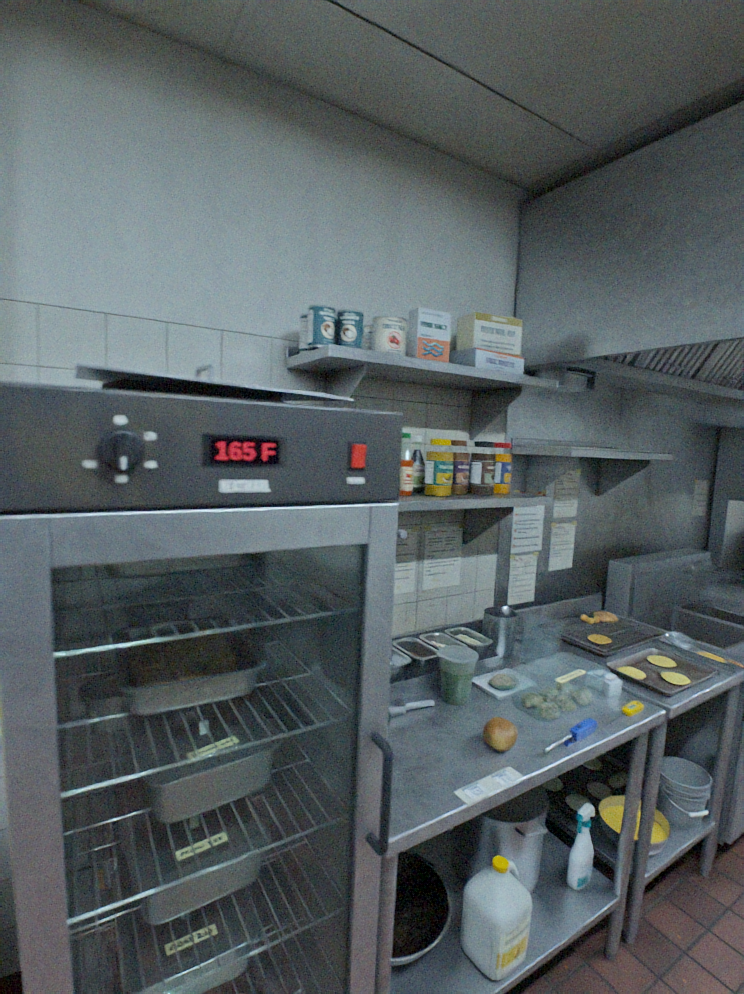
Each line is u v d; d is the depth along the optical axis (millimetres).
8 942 1298
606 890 1568
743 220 1312
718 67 1279
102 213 1243
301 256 1532
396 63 1341
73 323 1238
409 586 1892
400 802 1055
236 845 969
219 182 1382
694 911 1755
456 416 1926
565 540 2349
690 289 1436
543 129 1597
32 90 1136
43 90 1147
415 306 1773
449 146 1720
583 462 2362
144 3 1163
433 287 1805
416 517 1877
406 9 1162
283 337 1531
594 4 1117
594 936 1658
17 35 1107
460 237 1845
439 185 1771
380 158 1636
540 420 2171
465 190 1834
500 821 1487
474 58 1309
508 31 1212
